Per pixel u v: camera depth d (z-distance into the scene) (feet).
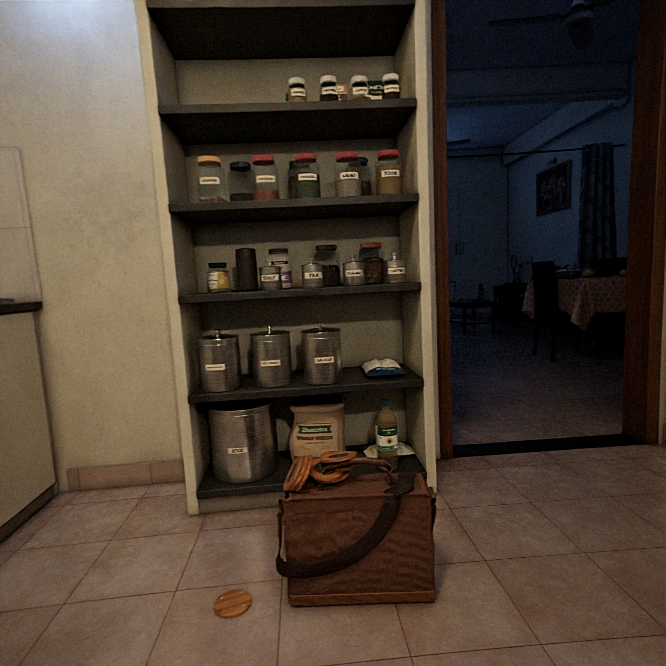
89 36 5.862
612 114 17.829
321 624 3.747
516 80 16.163
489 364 13.666
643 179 6.815
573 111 19.604
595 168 16.628
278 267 5.496
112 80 5.940
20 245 6.083
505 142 25.327
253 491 5.592
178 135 5.699
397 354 6.650
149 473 6.577
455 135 23.440
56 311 6.242
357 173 5.374
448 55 14.905
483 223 26.605
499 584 4.110
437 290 6.557
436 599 3.959
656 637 3.494
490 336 19.489
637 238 6.986
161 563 4.697
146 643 3.674
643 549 4.532
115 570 4.637
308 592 3.923
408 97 5.514
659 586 4.022
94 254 6.184
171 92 5.634
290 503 3.834
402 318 6.539
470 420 8.608
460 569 4.335
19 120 5.924
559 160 21.366
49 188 6.046
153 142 5.056
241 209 5.179
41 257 6.144
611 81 16.399
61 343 6.299
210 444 6.504
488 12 12.654
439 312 6.600
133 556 4.853
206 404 6.398
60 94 5.919
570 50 15.195
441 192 6.389
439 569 4.348
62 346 6.305
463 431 8.034
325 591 3.915
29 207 6.058
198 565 4.622
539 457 6.781
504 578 4.186
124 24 5.872
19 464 5.594
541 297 14.014
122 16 5.860
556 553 4.515
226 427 5.613
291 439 5.949
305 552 3.864
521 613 3.764
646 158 6.742
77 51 5.873
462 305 20.337
